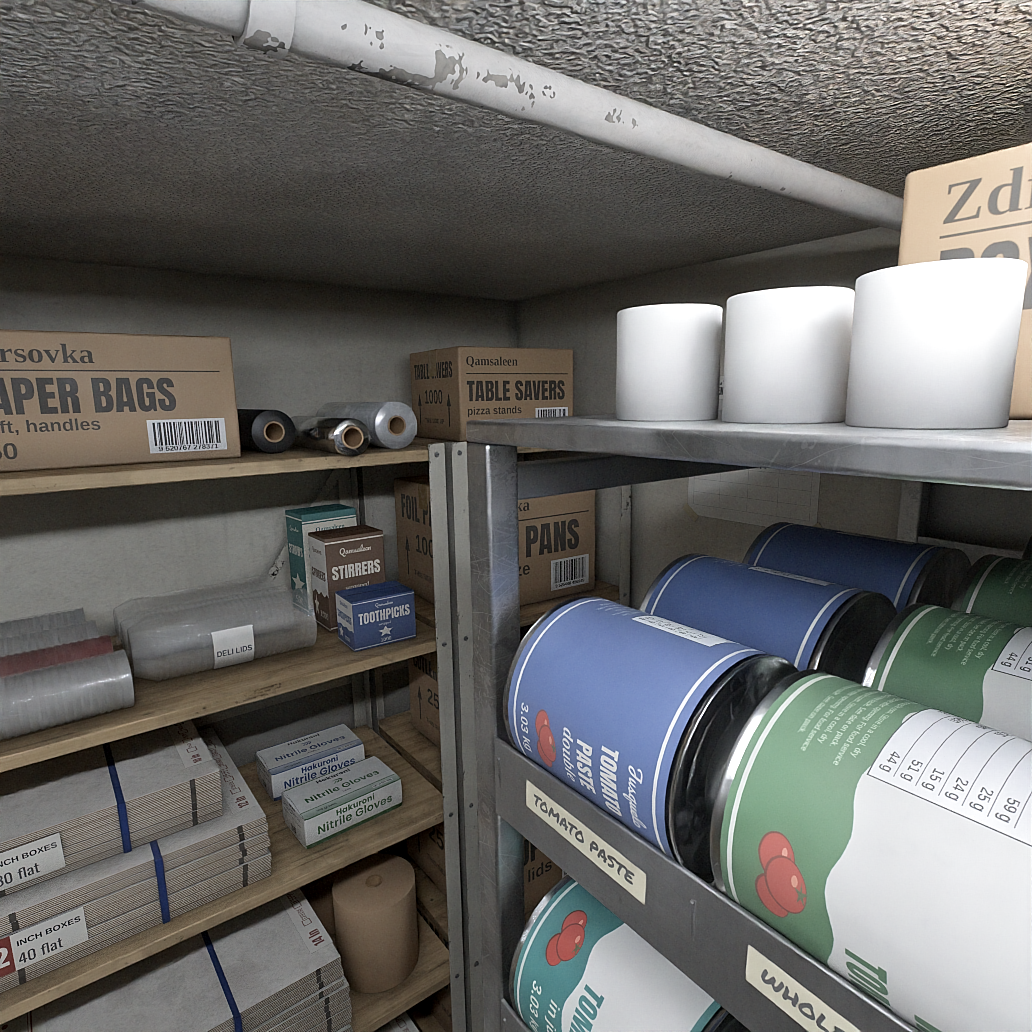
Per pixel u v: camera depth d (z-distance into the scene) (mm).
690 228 1065
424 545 1523
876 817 315
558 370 1499
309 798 1316
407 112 612
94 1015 1151
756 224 1046
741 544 1364
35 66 518
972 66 542
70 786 1121
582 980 533
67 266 1240
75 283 1251
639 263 1346
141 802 1092
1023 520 969
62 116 609
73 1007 1167
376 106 599
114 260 1236
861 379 350
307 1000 1225
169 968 1244
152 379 1025
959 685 424
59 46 489
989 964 269
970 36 496
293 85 556
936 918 286
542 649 521
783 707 381
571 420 508
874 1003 317
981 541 1016
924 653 449
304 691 1644
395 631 1289
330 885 1535
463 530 1299
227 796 1236
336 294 1554
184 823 1141
